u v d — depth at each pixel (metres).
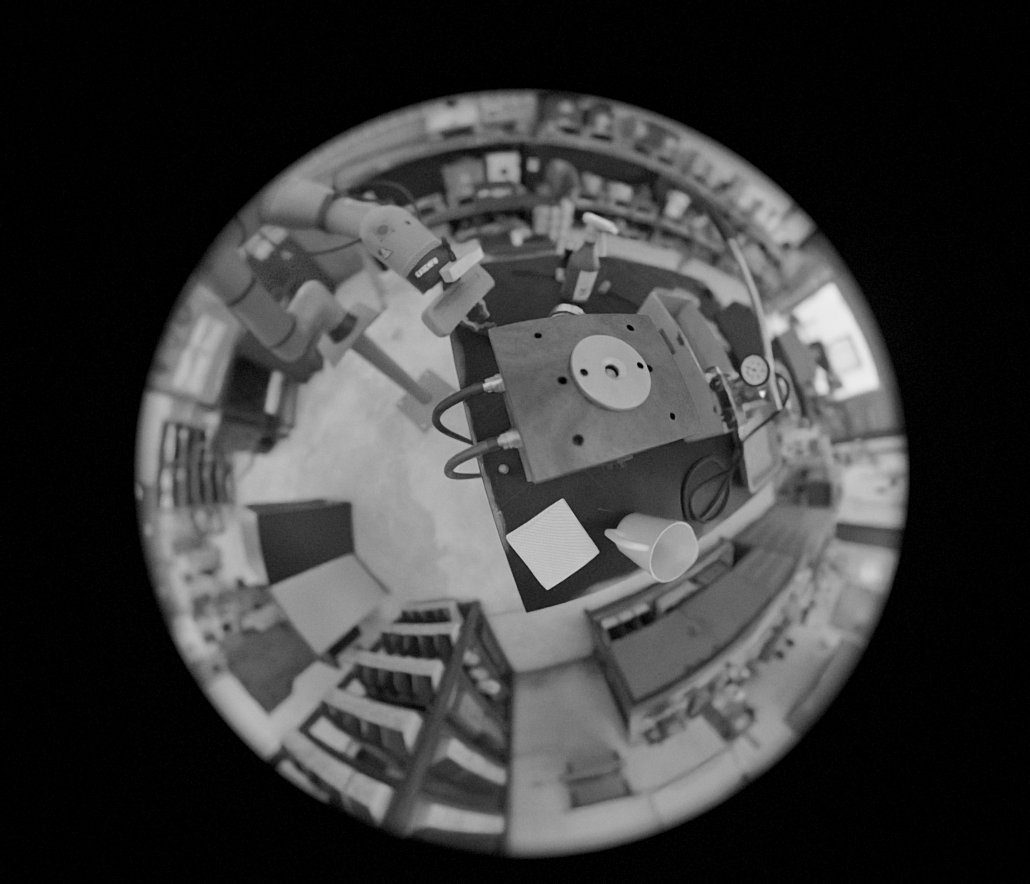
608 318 0.182
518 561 0.371
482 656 0.886
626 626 1.071
